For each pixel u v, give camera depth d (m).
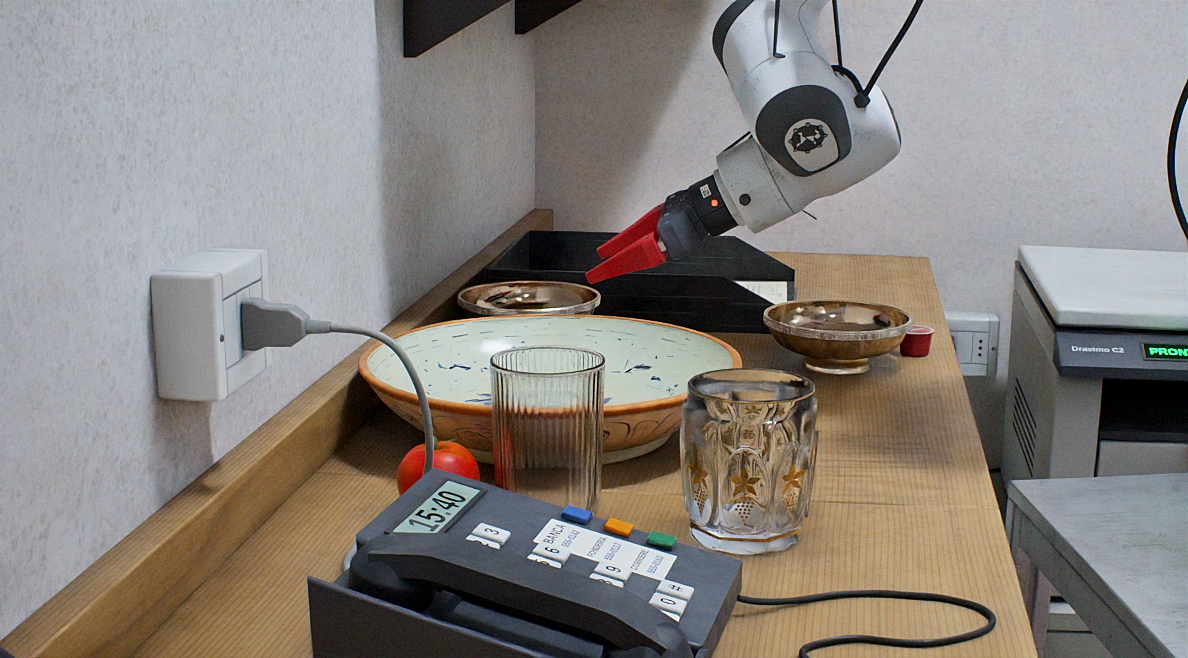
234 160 1.058
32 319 0.776
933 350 1.580
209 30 0.998
